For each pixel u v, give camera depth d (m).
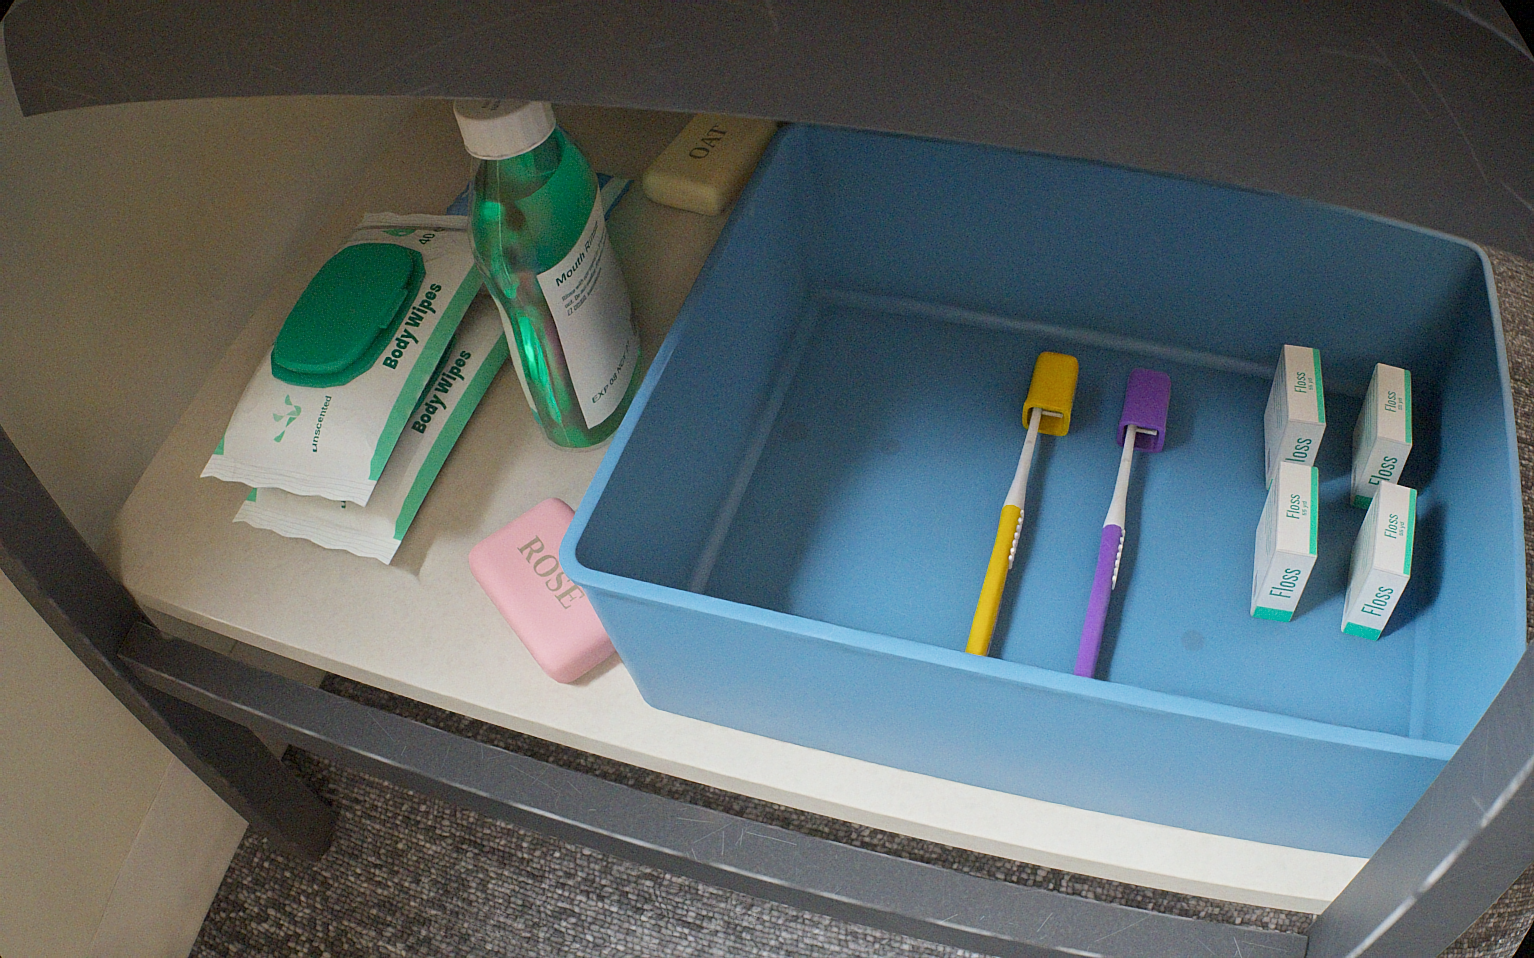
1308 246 0.508
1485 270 0.456
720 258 0.508
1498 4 0.110
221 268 0.727
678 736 0.496
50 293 0.584
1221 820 0.420
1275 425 0.519
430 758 0.522
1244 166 0.192
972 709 0.406
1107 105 0.193
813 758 0.483
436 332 0.563
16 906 0.584
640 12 0.209
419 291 0.566
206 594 0.571
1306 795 0.384
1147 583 0.508
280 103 0.743
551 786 0.508
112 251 0.627
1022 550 0.527
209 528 0.598
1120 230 0.542
